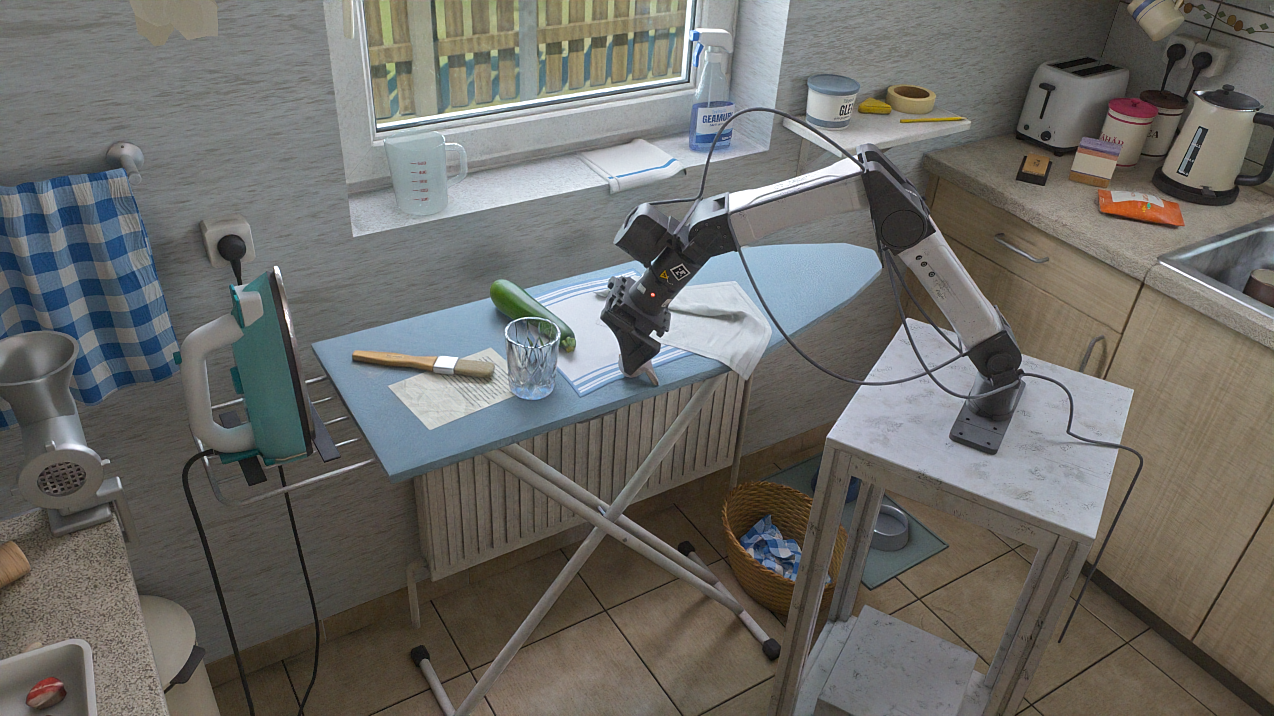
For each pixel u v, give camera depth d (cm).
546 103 190.6
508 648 190.8
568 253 191.9
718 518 249.6
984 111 238.9
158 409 162.2
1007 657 142.9
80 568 114.4
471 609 220.9
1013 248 219.9
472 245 178.8
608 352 153.9
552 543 235.1
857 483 257.0
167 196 145.2
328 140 154.0
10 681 99.7
